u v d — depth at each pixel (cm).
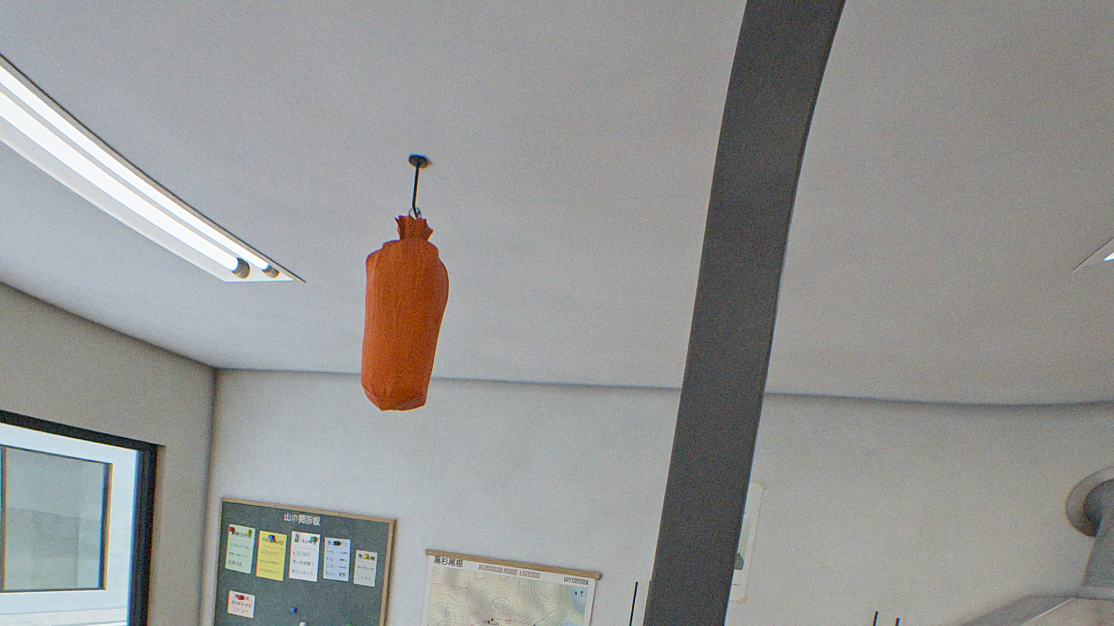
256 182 125.8
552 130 98.4
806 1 45.3
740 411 48.3
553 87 89.6
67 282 205.8
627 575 249.3
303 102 100.6
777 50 45.9
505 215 126.6
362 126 103.7
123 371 261.9
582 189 113.7
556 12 79.2
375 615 286.2
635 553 247.7
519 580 263.6
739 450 48.5
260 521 302.3
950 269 125.8
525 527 261.5
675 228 123.0
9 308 223.5
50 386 236.8
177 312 220.2
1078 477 201.5
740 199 47.1
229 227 147.5
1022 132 94.9
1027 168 101.0
